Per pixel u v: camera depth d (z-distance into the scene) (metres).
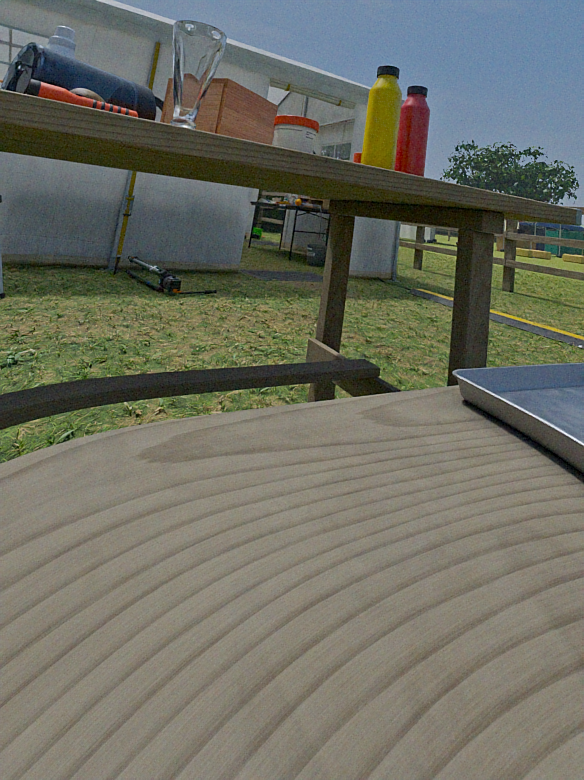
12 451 1.175
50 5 3.618
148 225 3.915
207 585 0.259
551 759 0.242
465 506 0.340
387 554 0.287
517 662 0.261
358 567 0.275
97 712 0.228
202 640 0.241
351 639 0.246
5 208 3.403
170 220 4.014
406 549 0.293
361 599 0.261
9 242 3.402
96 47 3.804
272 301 3.239
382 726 0.228
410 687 0.239
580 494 0.391
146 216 3.912
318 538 0.289
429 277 6.220
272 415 0.436
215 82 0.895
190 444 0.368
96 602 0.257
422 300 4.164
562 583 0.307
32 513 0.306
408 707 0.234
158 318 2.425
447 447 0.418
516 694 0.252
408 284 5.032
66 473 0.332
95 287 2.917
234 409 1.457
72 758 0.222
